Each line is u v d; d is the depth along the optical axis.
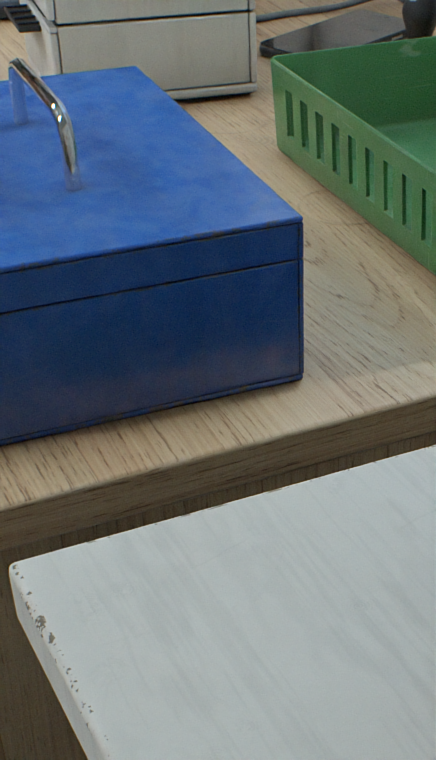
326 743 0.357
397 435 0.651
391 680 0.378
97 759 0.363
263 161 0.895
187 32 0.951
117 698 0.368
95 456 0.593
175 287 0.589
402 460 0.472
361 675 0.379
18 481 0.574
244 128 0.947
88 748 0.372
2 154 0.649
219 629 0.394
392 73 0.925
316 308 0.719
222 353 0.622
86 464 0.587
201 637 0.391
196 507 0.626
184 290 0.592
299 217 0.599
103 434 0.608
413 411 0.647
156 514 0.616
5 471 0.580
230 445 0.604
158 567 0.417
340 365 0.668
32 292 0.558
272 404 0.635
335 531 0.436
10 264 0.548
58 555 0.421
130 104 0.715
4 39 1.101
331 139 0.823
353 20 1.148
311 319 0.708
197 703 0.368
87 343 0.585
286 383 0.652
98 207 0.599
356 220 0.819
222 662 0.382
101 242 0.569
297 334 0.636
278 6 1.214
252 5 0.958
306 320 0.707
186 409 0.628
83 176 0.629
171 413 0.625
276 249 0.602
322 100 0.817
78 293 0.569
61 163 0.642
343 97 0.917
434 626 0.398
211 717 0.364
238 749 0.354
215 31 0.959
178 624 0.395
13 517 0.564
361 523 0.440
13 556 0.589
